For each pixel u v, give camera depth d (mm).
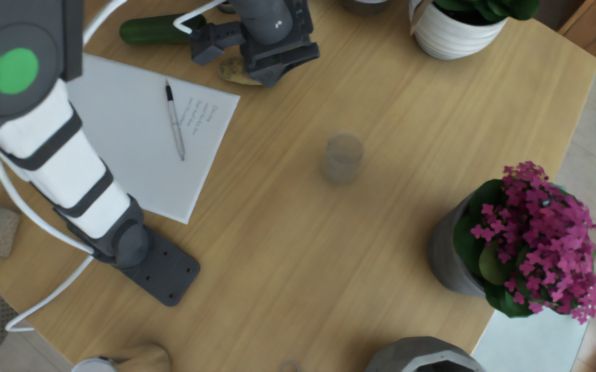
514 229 351
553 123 604
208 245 531
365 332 501
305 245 534
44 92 211
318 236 538
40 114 232
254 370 482
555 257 316
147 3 656
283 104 599
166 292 499
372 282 521
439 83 619
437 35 550
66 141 273
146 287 500
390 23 653
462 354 340
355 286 519
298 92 606
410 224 547
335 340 497
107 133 577
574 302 341
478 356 756
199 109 593
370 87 612
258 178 562
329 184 562
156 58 620
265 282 518
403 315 508
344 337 498
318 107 599
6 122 210
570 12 1420
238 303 508
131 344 487
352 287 518
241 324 500
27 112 207
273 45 495
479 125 598
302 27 497
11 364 1126
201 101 597
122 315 498
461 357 336
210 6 477
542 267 333
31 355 1139
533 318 781
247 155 572
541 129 599
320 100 603
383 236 541
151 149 570
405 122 595
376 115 597
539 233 362
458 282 446
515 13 475
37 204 540
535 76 631
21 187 547
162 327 495
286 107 597
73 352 479
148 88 602
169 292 499
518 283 347
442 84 618
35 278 507
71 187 311
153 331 493
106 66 614
